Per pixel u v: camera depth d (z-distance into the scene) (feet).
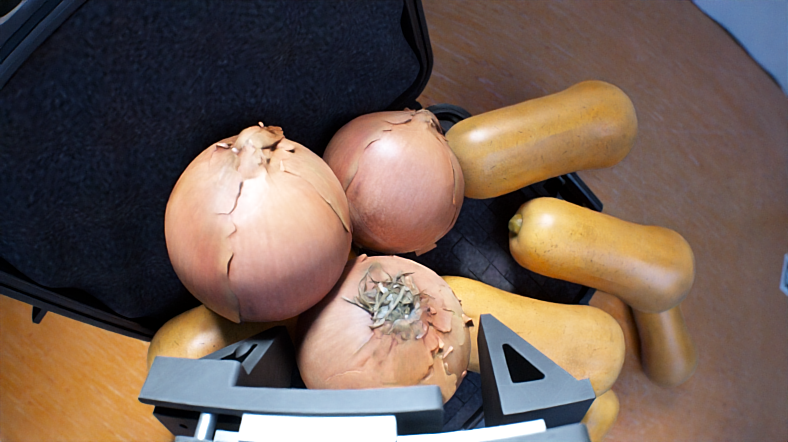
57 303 0.419
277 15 0.452
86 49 0.302
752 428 1.092
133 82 0.375
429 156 0.547
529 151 0.656
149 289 0.565
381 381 0.411
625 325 1.061
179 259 0.378
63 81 0.307
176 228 0.375
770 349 1.149
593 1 1.219
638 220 1.113
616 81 1.175
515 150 0.651
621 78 1.181
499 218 0.806
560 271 0.674
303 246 0.394
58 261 0.397
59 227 0.389
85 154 0.369
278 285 0.387
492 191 0.689
